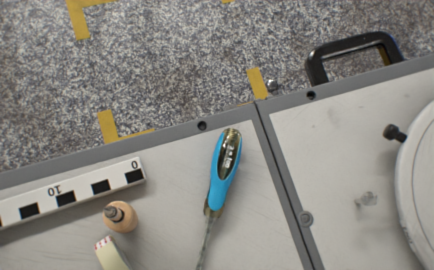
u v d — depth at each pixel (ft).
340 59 4.386
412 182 1.730
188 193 1.743
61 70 4.069
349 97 1.917
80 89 4.042
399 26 4.543
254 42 4.339
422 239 1.679
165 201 1.726
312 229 1.757
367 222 1.787
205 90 4.163
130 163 1.696
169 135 1.793
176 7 4.348
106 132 3.961
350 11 4.532
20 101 3.960
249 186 1.775
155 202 1.721
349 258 1.744
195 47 4.263
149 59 4.184
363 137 1.877
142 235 1.686
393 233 1.787
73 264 1.637
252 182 1.780
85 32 4.180
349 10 4.534
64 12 4.214
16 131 3.891
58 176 1.710
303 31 4.423
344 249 1.751
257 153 1.813
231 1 4.420
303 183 1.800
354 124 1.888
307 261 1.723
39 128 3.917
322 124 1.873
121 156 1.753
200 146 1.796
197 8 4.369
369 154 1.860
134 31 4.239
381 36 2.107
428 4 4.639
